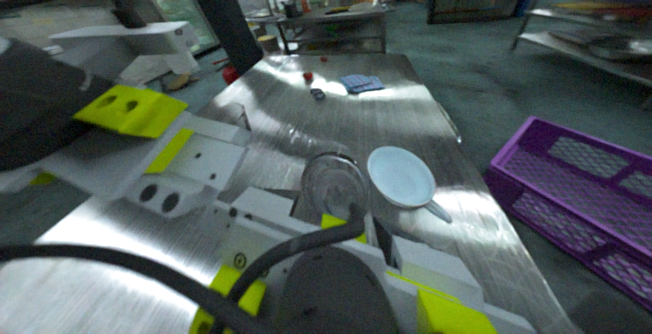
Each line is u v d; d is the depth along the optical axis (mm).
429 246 124
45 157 75
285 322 70
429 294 85
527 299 162
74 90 79
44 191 952
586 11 1217
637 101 942
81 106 80
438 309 79
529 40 1482
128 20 113
